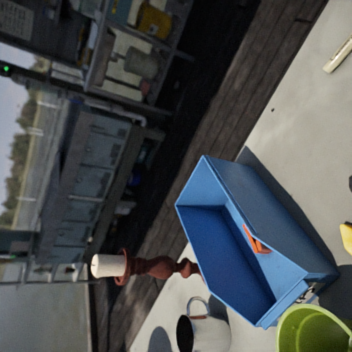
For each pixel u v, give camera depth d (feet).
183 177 8.779
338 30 1.754
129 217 12.168
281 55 6.140
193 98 9.102
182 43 10.528
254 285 1.842
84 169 10.128
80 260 12.424
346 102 1.619
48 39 9.739
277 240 1.494
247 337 1.930
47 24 9.527
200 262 1.800
